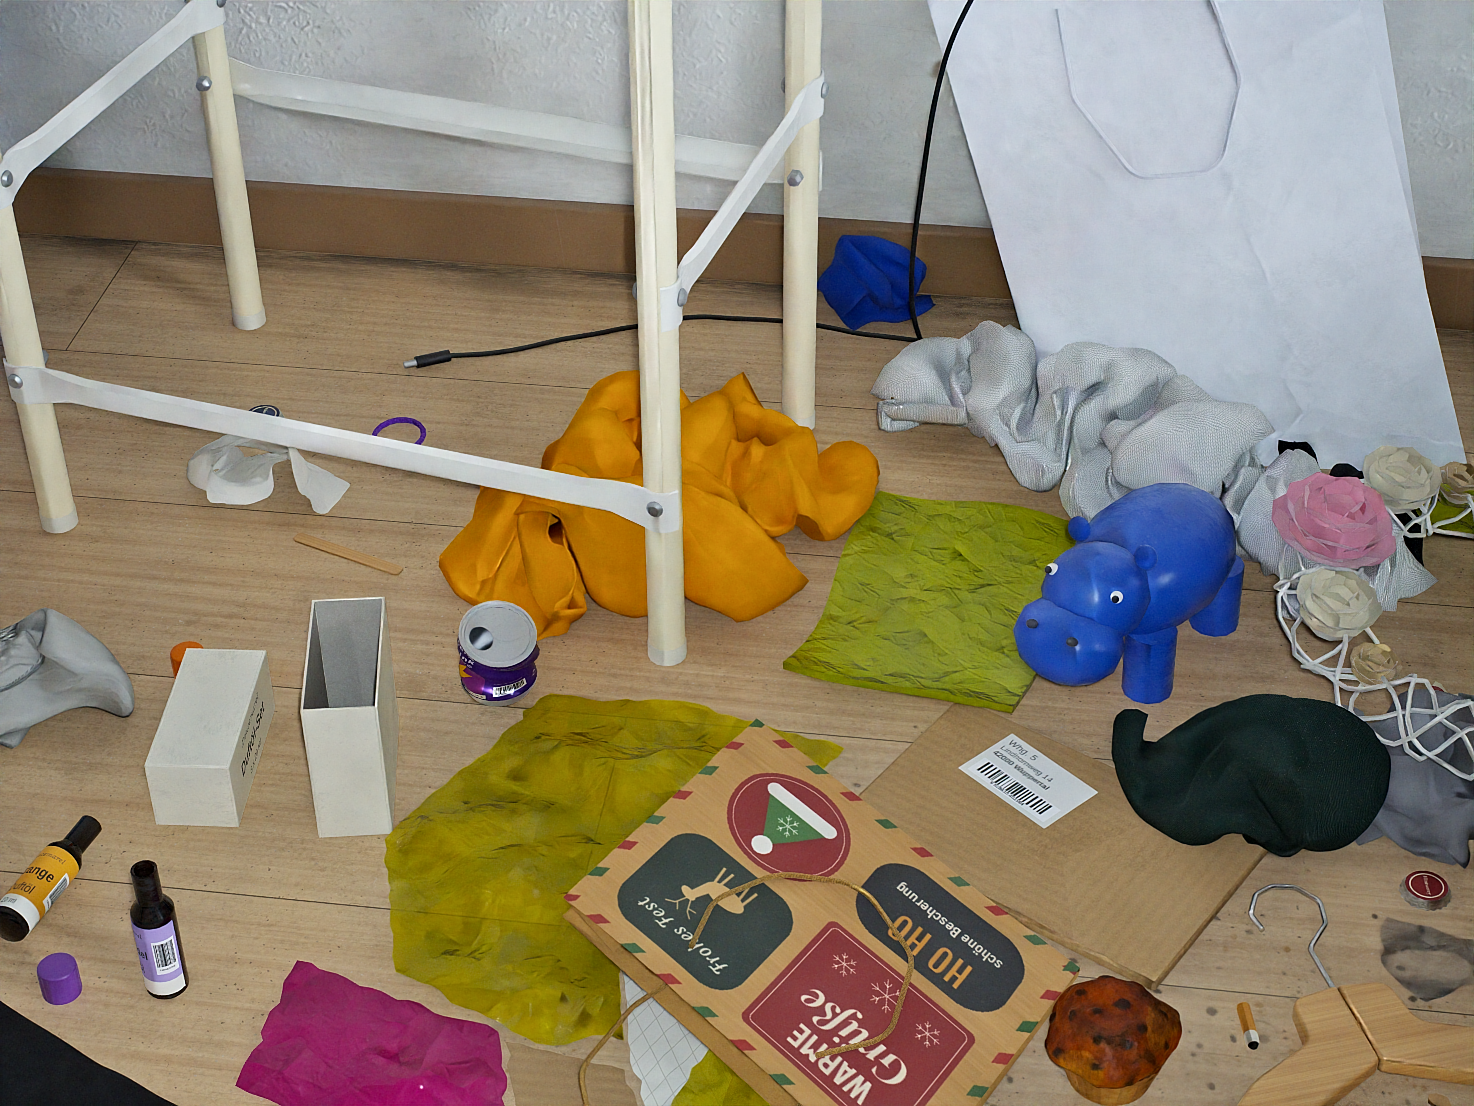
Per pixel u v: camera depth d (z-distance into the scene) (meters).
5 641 1.609
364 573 1.745
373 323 2.013
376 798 1.512
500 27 1.969
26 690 1.595
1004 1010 1.387
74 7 2.010
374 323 2.013
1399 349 1.798
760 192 2.027
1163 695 1.626
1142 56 1.761
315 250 2.102
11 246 1.642
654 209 1.446
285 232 2.095
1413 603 1.713
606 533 1.629
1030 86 1.777
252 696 1.563
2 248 1.639
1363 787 1.495
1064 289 1.819
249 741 1.558
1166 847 1.506
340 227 2.085
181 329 2.007
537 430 1.888
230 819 1.533
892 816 1.530
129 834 1.532
